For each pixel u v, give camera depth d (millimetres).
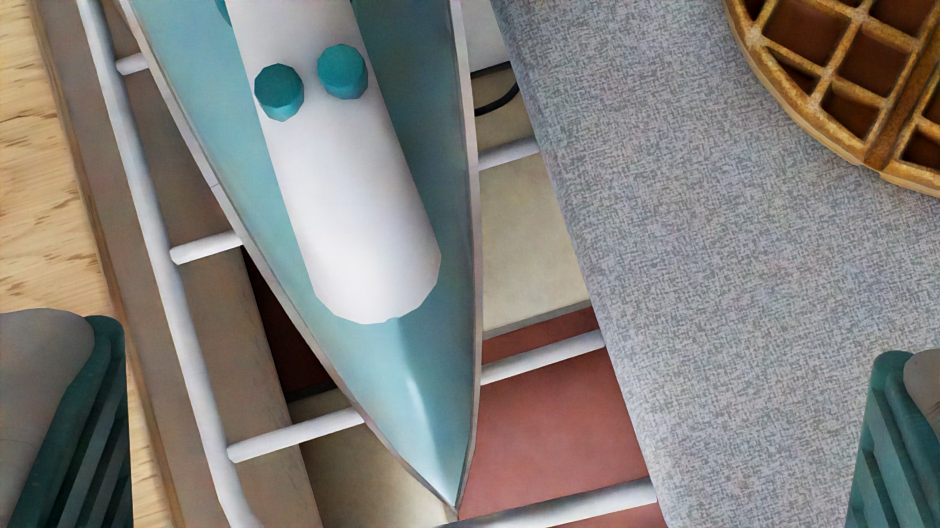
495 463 1444
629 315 573
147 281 922
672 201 579
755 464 561
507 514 580
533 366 591
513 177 1491
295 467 1369
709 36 589
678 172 581
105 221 850
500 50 1479
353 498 1443
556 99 588
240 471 1048
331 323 547
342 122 467
